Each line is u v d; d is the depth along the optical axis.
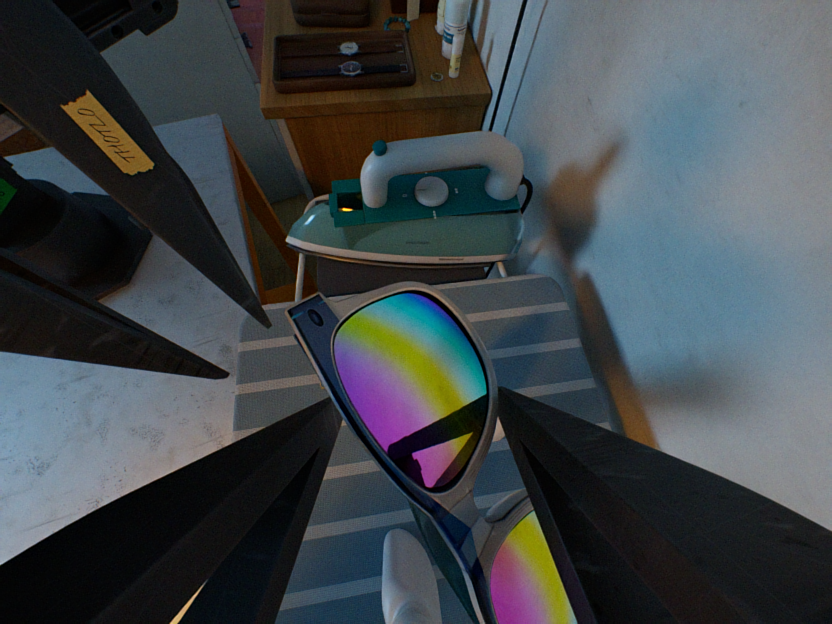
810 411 0.202
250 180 0.704
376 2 0.734
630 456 0.057
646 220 0.307
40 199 0.406
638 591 0.059
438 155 0.291
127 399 0.400
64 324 0.061
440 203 0.343
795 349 0.205
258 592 0.062
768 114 0.204
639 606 0.058
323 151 0.707
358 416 0.076
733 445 0.252
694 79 0.247
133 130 0.065
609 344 0.382
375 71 0.626
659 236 0.295
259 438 0.072
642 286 0.322
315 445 0.085
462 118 0.682
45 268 0.411
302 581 0.267
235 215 0.511
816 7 0.177
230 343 0.432
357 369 0.082
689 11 0.245
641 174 0.307
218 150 0.562
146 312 0.444
